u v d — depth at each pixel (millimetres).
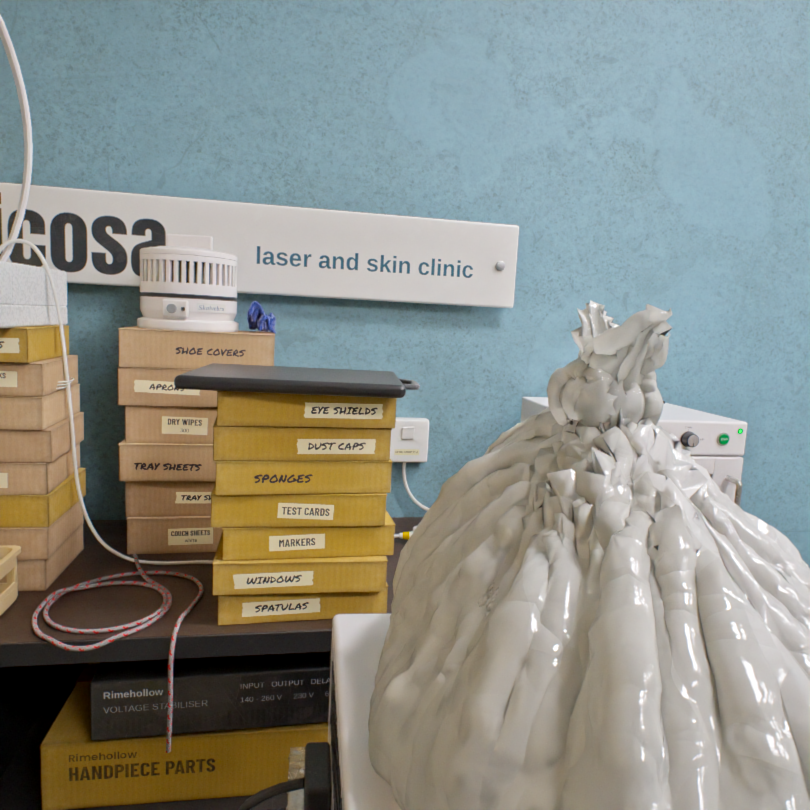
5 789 873
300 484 799
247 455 778
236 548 798
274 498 798
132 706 826
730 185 1336
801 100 1339
